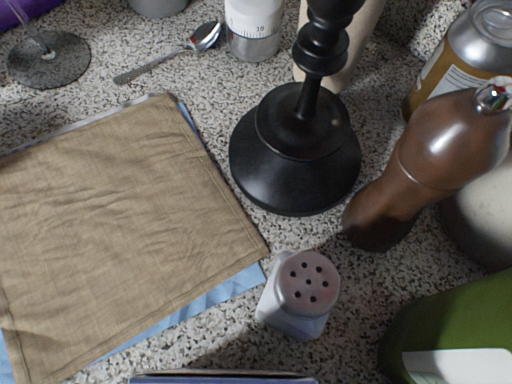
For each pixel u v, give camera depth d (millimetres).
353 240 318
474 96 175
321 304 209
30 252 307
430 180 204
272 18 366
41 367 272
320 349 288
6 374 271
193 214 326
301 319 220
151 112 372
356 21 305
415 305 270
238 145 340
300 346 288
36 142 353
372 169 359
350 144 342
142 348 283
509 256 285
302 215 328
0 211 321
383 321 299
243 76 403
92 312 289
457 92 185
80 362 274
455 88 302
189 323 292
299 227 330
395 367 253
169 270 304
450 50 289
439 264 321
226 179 348
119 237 314
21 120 367
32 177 335
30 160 342
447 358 186
